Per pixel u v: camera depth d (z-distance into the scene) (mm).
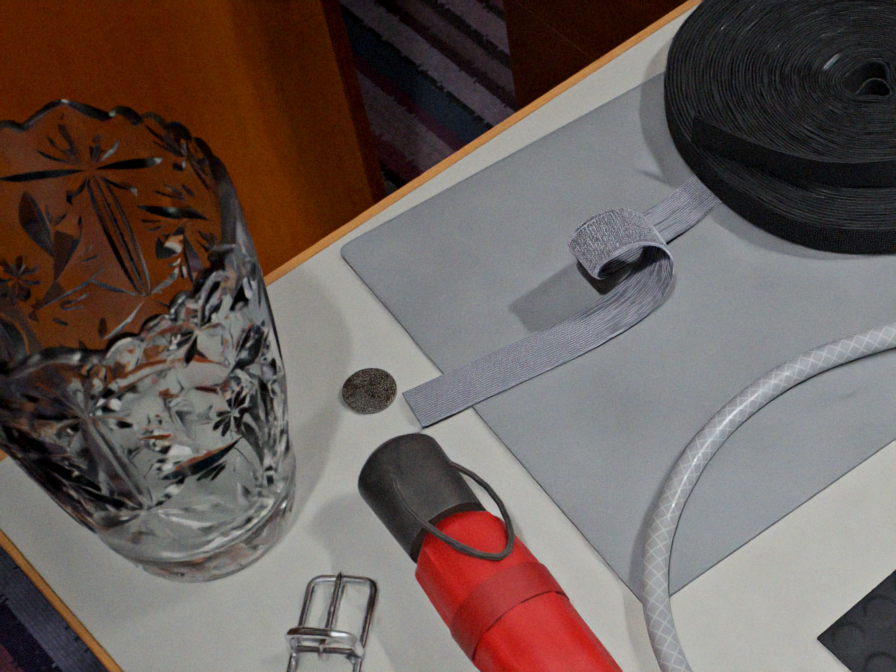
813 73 868
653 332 790
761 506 734
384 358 780
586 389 769
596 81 893
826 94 860
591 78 894
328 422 758
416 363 779
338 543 721
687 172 851
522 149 858
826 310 801
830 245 816
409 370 777
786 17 895
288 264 813
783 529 731
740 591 712
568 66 1508
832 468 747
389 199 839
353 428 757
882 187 822
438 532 664
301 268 811
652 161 855
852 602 711
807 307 801
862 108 854
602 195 841
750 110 849
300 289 803
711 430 742
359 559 717
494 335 786
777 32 886
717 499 736
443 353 779
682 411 763
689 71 865
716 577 716
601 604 707
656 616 687
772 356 783
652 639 685
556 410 762
